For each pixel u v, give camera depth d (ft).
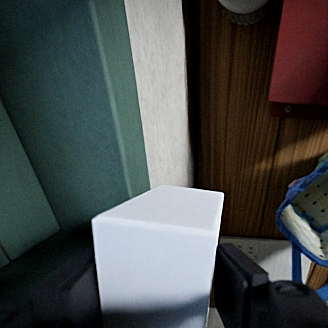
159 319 0.244
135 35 0.586
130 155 0.562
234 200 1.480
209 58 1.070
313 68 0.726
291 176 1.335
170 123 0.902
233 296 0.240
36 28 0.416
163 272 0.220
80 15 0.396
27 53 0.441
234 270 0.234
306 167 1.292
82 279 0.195
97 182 0.583
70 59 0.435
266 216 1.513
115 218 0.203
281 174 1.337
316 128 1.172
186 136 1.139
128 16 0.549
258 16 0.915
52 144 0.541
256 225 1.564
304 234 1.304
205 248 0.207
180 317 0.241
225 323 0.277
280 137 1.222
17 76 0.467
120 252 0.213
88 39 0.413
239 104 1.161
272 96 0.785
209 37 1.027
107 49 0.433
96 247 0.212
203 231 0.203
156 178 0.837
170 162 0.961
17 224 0.548
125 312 0.242
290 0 0.650
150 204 0.260
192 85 1.129
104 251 0.213
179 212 0.245
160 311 0.239
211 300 2.102
